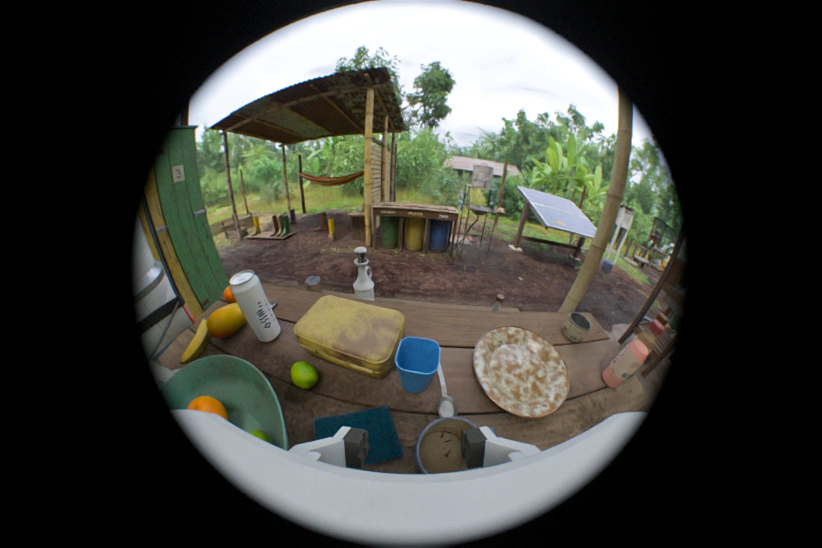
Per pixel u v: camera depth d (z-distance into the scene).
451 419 0.179
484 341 0.366
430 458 0.180
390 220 2.426
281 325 0.384
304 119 2.397
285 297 0.477
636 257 3.229
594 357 0.306
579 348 0.342
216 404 0.142
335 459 0.054
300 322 0.312
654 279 2.468
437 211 2.236
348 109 2.284
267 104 1.550
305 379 0.242
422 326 0.430
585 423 0.177
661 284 0.654
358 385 0.286
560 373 0.273
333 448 0.056
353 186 6.880
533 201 2.570
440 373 0.307
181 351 0.219
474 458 0.057
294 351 0.328
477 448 0.059
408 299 1.672
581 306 1.606
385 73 1.375
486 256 2.547
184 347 0.233
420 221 2.416
